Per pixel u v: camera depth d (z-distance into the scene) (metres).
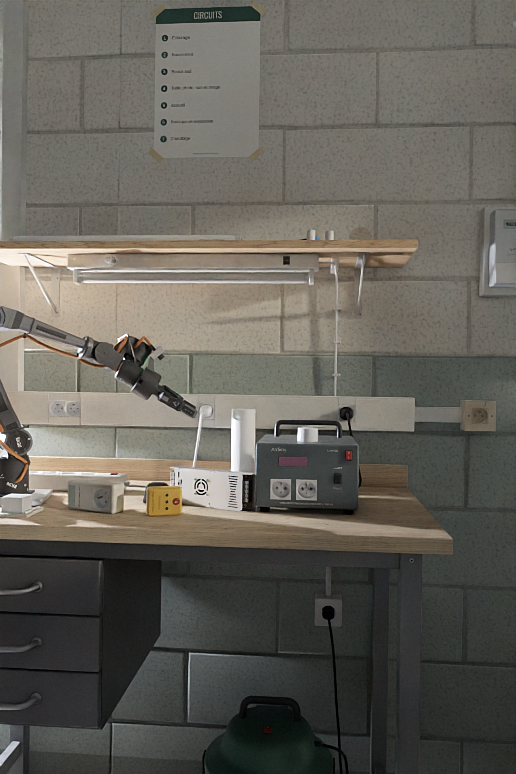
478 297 1.756
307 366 1.795
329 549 1.192
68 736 1.851
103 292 1.839
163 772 1.830
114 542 1.225
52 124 1.851
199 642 1.820
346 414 1.683
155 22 1.826
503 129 1.749
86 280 1.658
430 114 1.766
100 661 1.267
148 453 1.831
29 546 1.277
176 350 1.824
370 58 1.779
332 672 1.790
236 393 1.811
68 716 1.263
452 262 1.762
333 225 1.788
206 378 1.818
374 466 1.761
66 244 1.580
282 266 1.600
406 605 1.211
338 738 1.639
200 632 1.819
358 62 1.781
